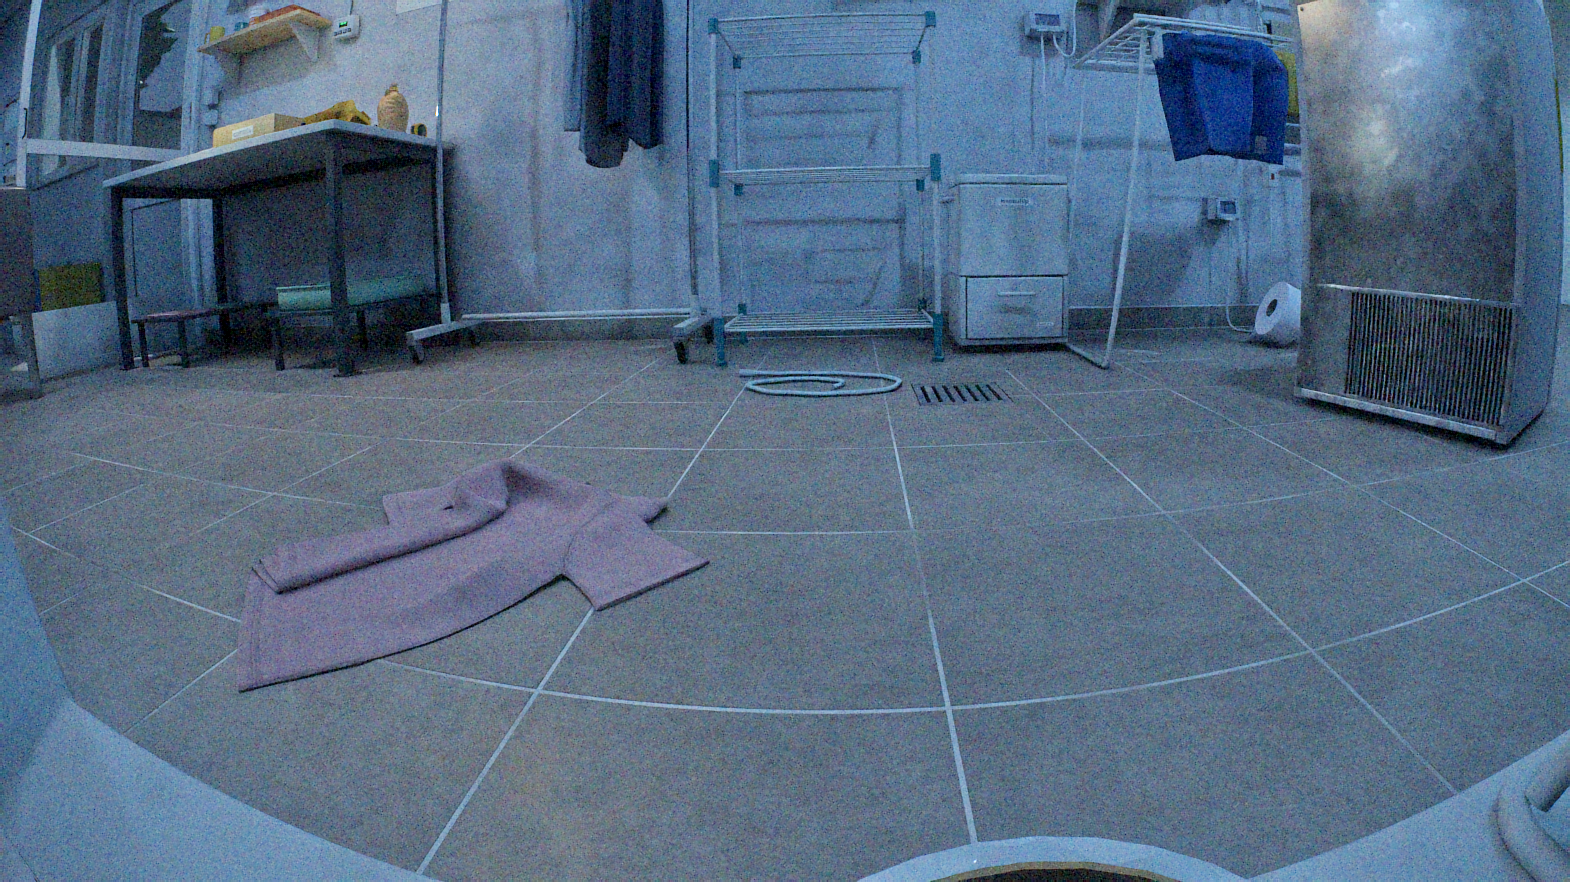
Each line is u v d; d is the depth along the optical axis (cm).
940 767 38.0
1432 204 87.7
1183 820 30.0
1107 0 205.8
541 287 231.9
